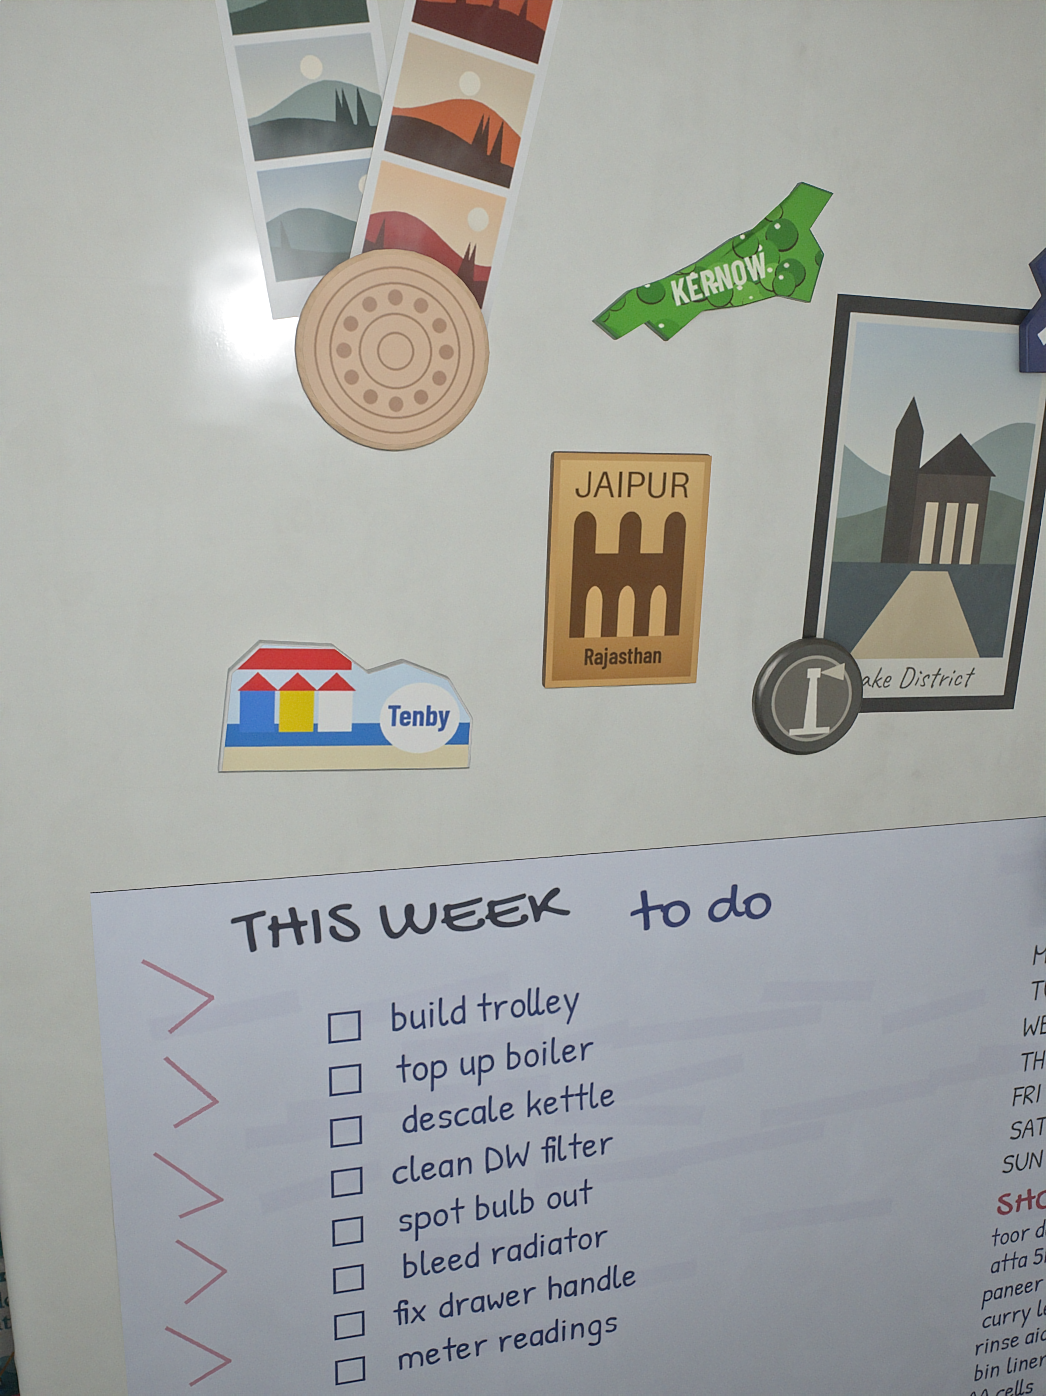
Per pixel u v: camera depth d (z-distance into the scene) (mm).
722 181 423
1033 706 508
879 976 520
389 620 431
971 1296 580
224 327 394
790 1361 561
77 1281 462
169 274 386
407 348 402
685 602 453
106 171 374
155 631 411
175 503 403
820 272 439
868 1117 537
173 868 433
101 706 413
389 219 397
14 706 406
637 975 490
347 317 395
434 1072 477
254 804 434
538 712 453
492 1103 487
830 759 489
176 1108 454
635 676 455
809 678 471
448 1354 512
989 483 477
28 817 416
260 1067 458
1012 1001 542
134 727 417
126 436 394
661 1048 501
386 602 429
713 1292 540
